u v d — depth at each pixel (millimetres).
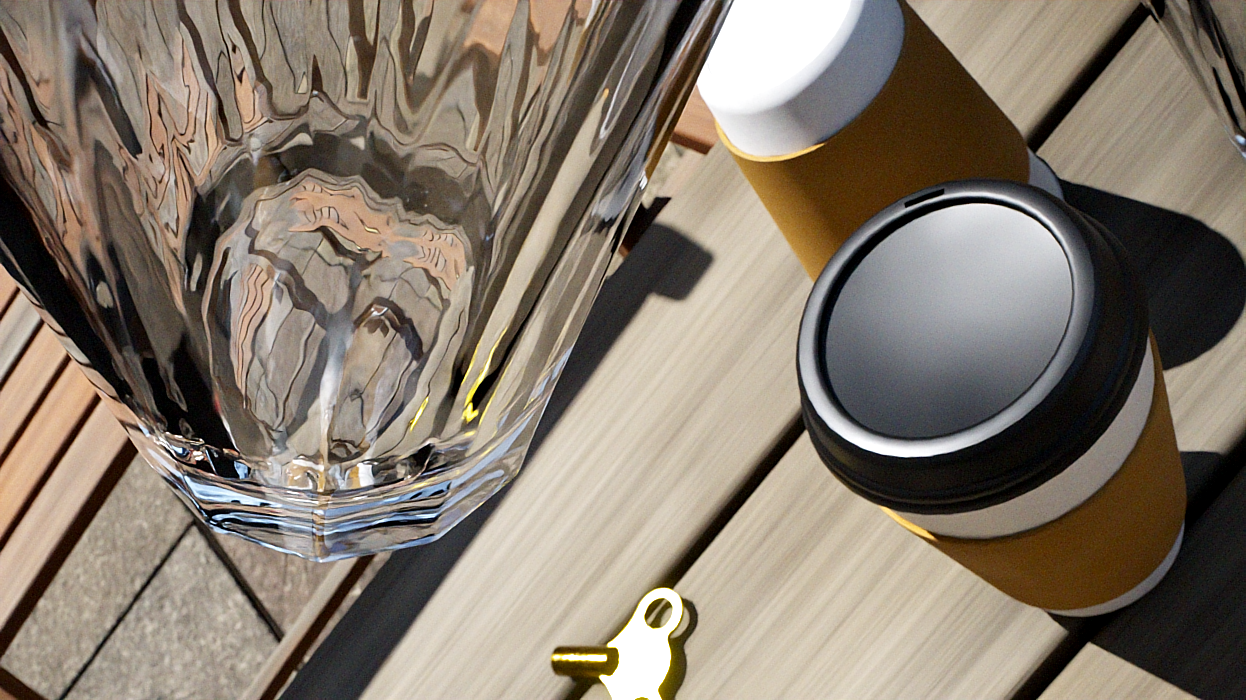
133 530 1568
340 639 469
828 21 278
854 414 246
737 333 406
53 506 773
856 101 283
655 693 374
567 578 415
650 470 409
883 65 281
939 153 297
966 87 300
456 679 429
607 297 444
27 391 842
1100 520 254
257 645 1357
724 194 427
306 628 1153
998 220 239
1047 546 257
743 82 288
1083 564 270
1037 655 318
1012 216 237
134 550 1554
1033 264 232
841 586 356
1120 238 339
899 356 244
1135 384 231
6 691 911
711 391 404
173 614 1462
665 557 395
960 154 300
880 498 248
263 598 1375
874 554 353
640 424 417
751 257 412
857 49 276
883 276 250
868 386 246
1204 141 333
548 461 436
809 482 373
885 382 244
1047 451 227
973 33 388
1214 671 292
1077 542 259
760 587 371
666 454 407
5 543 805
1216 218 325
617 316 439
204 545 1468
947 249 243
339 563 1148
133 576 1537
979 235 240
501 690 416
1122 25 360
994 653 324
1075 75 364
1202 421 311
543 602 418
